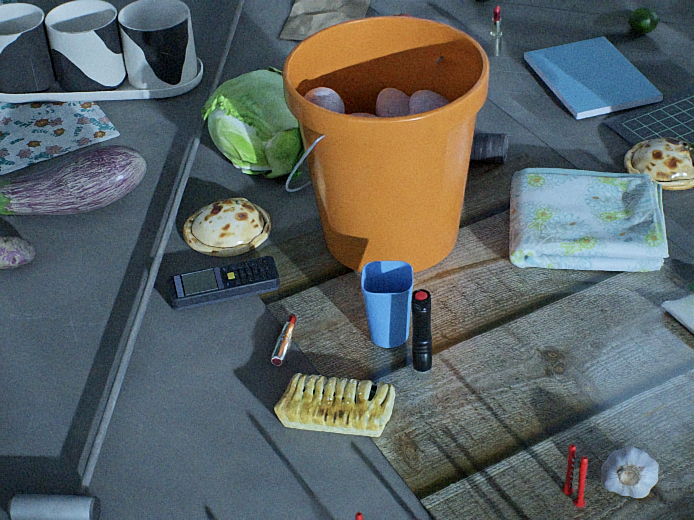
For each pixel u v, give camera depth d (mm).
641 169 1791
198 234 1725
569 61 2044
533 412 1446
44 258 1725
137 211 1800
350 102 1696
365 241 1606
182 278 1639
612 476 1322
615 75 2000
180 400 1493
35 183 1763
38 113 2024
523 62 2076
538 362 1511
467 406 1459
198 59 2100
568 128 1913
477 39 2145
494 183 1807
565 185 1718
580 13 2198
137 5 2049
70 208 1757
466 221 1739
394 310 1492
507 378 1492
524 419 1438
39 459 1430
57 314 1630
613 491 1333
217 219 1719
